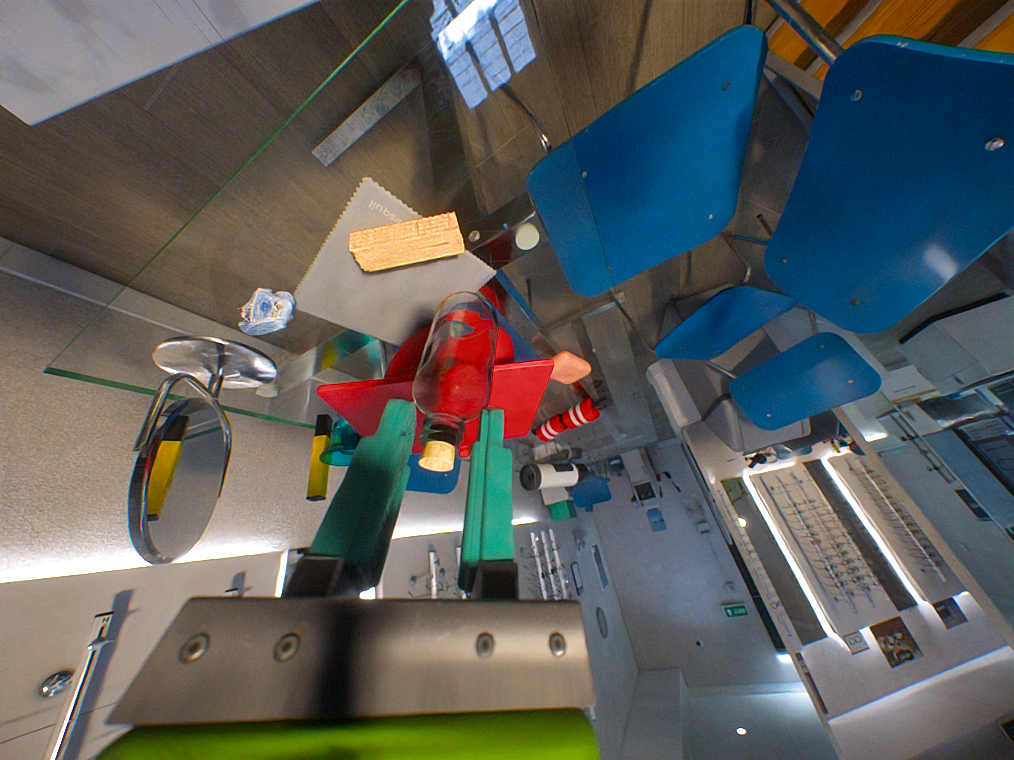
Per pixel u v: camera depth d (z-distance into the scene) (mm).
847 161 416
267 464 1183
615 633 4034
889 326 499
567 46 719
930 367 2838
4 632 597
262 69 654
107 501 817
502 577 89
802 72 685
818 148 440
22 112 295
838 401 1058
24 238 831
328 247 273
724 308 1038
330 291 315
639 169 567
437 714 63
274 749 55
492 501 107
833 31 746
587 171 543
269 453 1204
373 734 58
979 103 284
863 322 530
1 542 671
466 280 339
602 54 744
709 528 4484
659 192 617
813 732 2979
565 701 66
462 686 65
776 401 1206
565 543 3649
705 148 556
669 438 5094
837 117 394
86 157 717
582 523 4562
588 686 68
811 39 379
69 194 769
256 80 666
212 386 353
